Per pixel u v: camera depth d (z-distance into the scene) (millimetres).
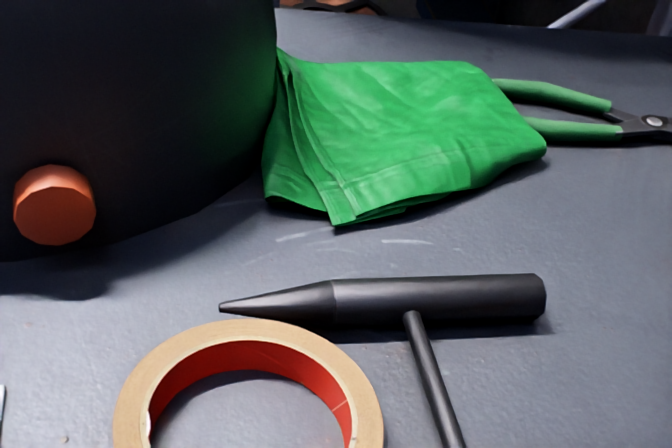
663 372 369
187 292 370
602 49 628
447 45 599
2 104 326
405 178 433
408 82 523
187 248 393
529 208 454
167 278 375
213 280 378
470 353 363
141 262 381
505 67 584
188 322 356
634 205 469
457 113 489
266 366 338
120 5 334
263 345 331
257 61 405
